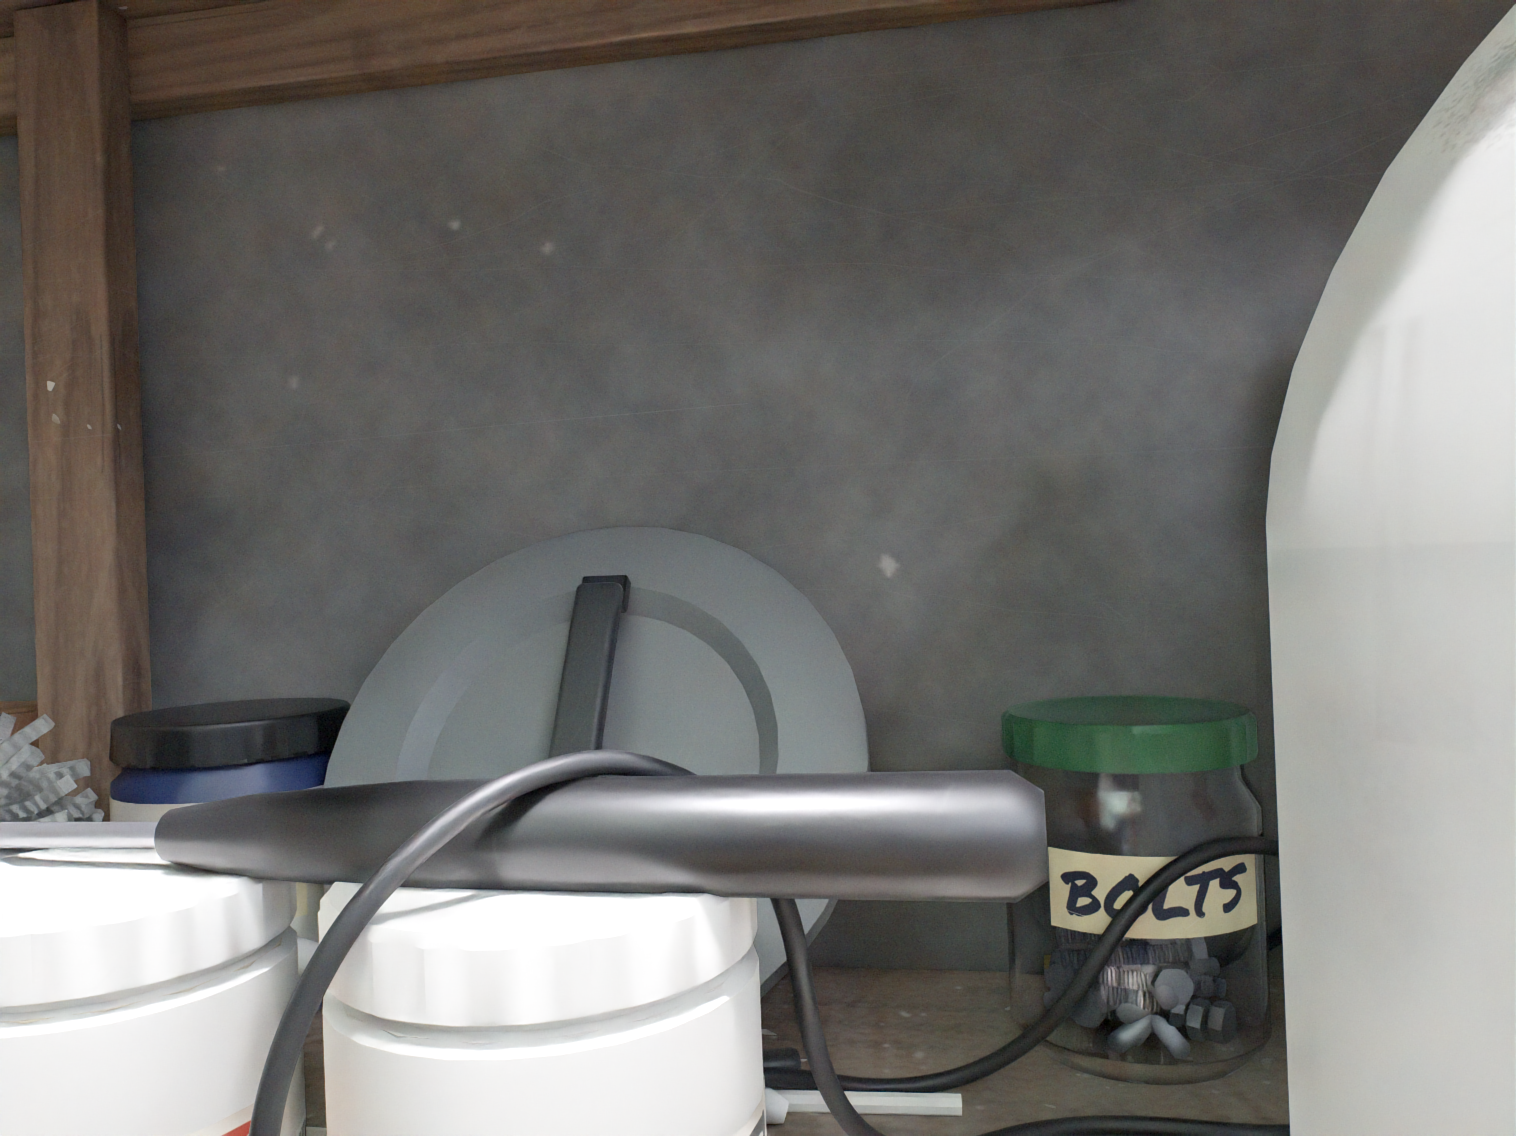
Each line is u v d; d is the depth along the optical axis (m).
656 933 0.205
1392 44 0.410
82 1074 0.216
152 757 0.397
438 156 0.476
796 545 0.449
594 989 0.198
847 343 0.445
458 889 0.227
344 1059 0.208
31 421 0.465
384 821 0.228
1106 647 0.428
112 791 0.412
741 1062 0.221
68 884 0.243
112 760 0.414
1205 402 0.421
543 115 0.467
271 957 0.249
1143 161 0.425
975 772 0.210
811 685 0.394
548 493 0.467
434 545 0.476
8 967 0.213
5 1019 0.216
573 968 0.196
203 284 0.495
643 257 0.460
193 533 0.496
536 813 0.221
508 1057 0.195
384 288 0.480
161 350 0.499
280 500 0.489
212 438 0.495
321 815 0.233
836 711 0.387
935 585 0.439
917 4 0.420
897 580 0.442
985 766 0.436
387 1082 0.200
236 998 0.236
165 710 0.448
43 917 0.217
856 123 0.444
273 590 0.490
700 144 0.455
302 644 0.487
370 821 0.229
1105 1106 0.324
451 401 0.475
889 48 0.442
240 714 0.424
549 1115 0.195
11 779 0.334
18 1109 0.213
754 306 0.452
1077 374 0.430
